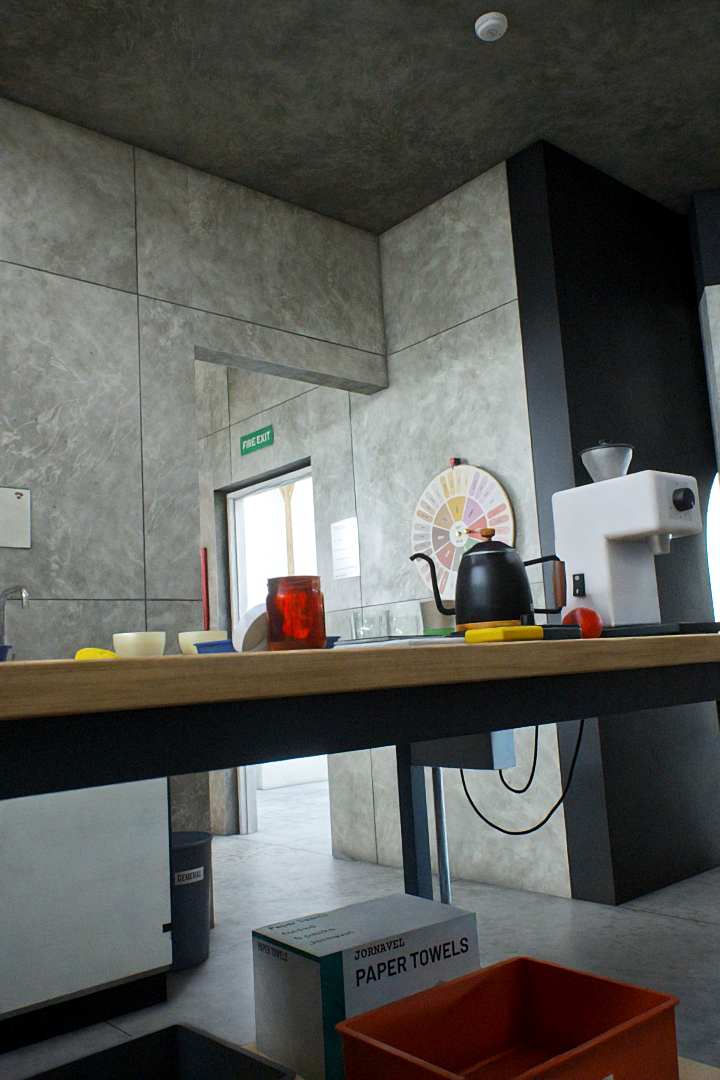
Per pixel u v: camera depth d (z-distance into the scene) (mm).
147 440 3503
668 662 1189
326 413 4800
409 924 1565
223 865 4500
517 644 991
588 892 3433
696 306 4494
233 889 3977
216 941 3206
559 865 3539
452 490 4030
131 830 2573
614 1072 1209
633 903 3365
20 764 675
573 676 1139
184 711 772
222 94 3374
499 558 1378
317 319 4188
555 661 1031
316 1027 1417
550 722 1095
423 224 4306
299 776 7612
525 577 1391
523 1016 1517
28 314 3258
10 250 3249
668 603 3901
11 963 2309
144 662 694
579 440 3638
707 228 4275
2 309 3197
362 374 4328
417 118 3596
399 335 4395
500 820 3773
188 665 719
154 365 3574
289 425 5048
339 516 4675
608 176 4109
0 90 3275
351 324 4330
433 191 4157
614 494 1484
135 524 3415
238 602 5554
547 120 3662
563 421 3630
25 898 2355
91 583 3264
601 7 3042
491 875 3794
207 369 5752
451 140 3761
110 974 2472
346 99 3449
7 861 2339
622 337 3979
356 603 4539
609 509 1490
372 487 4490
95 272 3463
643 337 4101
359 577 4531
